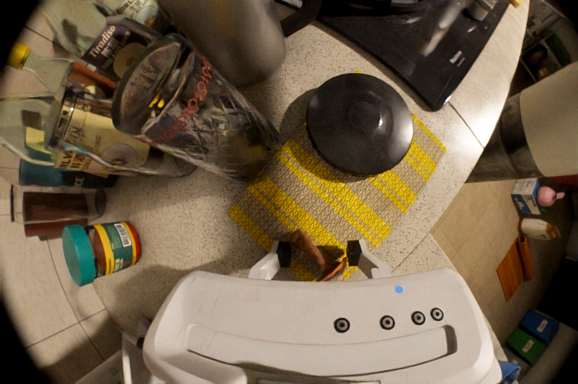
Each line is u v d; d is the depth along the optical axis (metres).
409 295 0.075
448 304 0.062
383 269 0.102
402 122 0.139
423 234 0.149
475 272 0.853
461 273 0.868
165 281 0.171
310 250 0.137
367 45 0.154
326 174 0.157
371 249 0.150
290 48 0.170
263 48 0.129
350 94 0.143
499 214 0.852
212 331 0.066
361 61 0.162
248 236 0.164
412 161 0.150
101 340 0.133
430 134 0.149
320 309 0.077
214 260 0.166
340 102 0.143
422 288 0.076
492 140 0.284
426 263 0.147
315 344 0.061
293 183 0.159
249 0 0.080
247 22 0.096
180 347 0.053
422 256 0.148
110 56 0.086
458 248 0.884
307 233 0.156
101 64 0.085
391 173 0.151
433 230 0.911
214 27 0.089
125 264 0.146
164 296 0.171
